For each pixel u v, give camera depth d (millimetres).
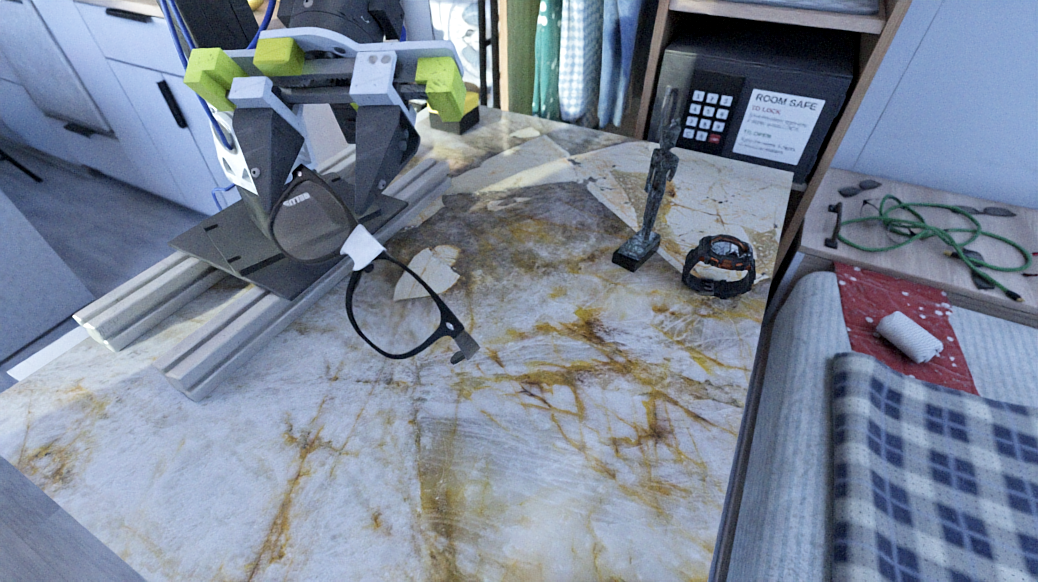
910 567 598
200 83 282
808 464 717
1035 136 1085
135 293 514
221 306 556
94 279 1906
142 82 1650
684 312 542
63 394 469
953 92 1104
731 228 657
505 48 1028
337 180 659
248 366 492
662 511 383
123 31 1517
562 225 665
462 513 384
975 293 960
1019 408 760
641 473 406
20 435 437
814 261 1076
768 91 836
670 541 367
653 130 976
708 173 763
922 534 626
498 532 373
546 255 618
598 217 678
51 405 460
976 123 1119
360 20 280
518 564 356
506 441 429
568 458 417
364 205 276
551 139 853
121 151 2074
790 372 866
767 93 839
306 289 547
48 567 1152
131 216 2222
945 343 883
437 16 1602
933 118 1151
